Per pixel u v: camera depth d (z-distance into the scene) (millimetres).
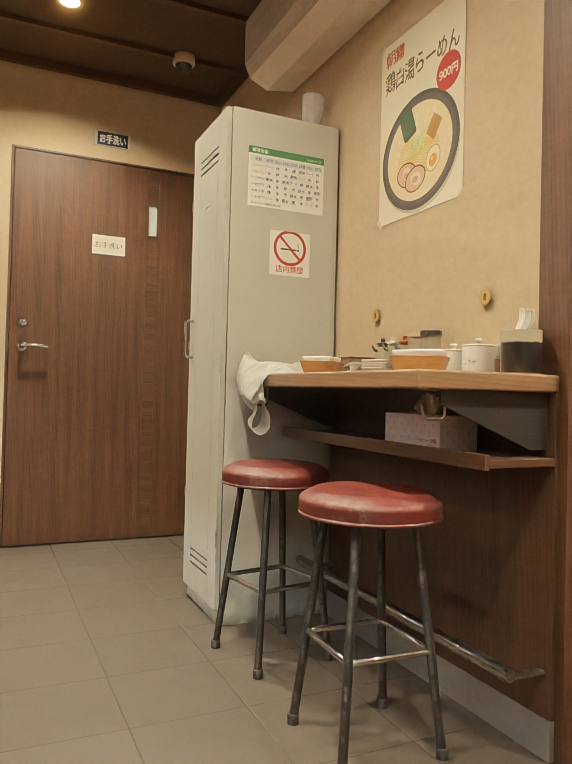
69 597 2509
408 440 1686
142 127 3541
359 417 2230
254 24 2672
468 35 1817
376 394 2139
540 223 1544
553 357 1496
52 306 3340
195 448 2482
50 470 3331
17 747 1463
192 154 3656
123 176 3493
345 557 2285
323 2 2206
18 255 3275
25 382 3284
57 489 3344
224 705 1683
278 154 2344
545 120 1540
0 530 3230
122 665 1909
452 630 1764
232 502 2263
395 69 2136
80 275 3398
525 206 1604
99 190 3441
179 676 1846
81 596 2524
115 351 3469
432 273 1929
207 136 2469
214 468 2275
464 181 1813
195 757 1442
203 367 2424
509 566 1584
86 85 3421
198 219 2539
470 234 1783
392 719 1633
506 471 1603
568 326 1461
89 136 3425
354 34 2389
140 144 3536
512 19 1665
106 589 2620
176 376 3605
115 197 3475
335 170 2441
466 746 1516
